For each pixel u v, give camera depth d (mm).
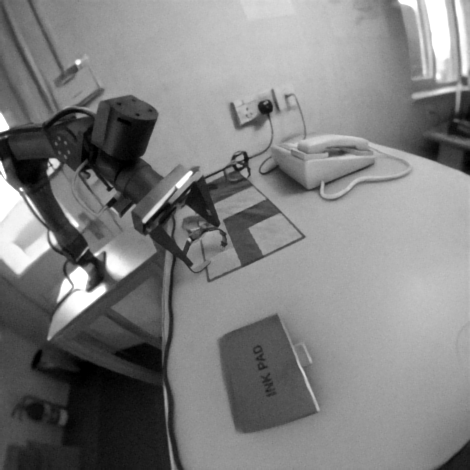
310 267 243
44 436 575
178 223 491
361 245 234
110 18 316
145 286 970
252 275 272
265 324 192
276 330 182
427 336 118
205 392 164
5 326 822
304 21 447
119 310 1033
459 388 68
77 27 293
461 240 158
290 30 467
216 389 164
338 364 143
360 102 683
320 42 505
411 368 107
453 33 497
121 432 745
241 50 491
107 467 538
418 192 252
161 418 804
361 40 504
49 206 333
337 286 206
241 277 276
